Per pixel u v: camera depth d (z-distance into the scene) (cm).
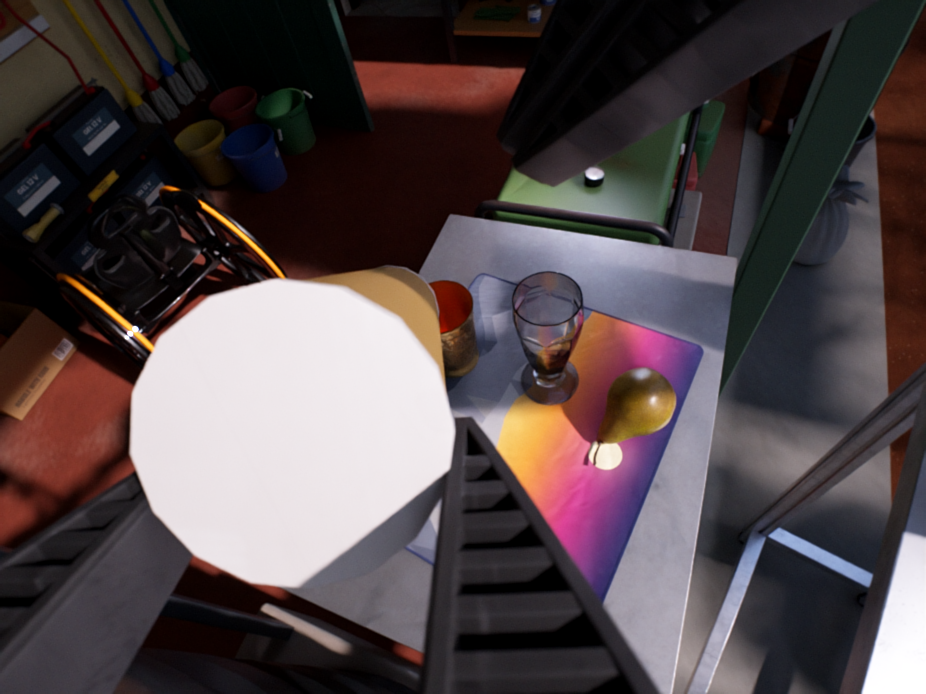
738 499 150.8
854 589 133.6
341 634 127.7
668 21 12.2
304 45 255.1
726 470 155.9
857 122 58.7
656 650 52.2
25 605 8.9
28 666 7.5
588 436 65.6
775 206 71.4
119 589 9.4
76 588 8.5
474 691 6.4
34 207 201.8
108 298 228.7
